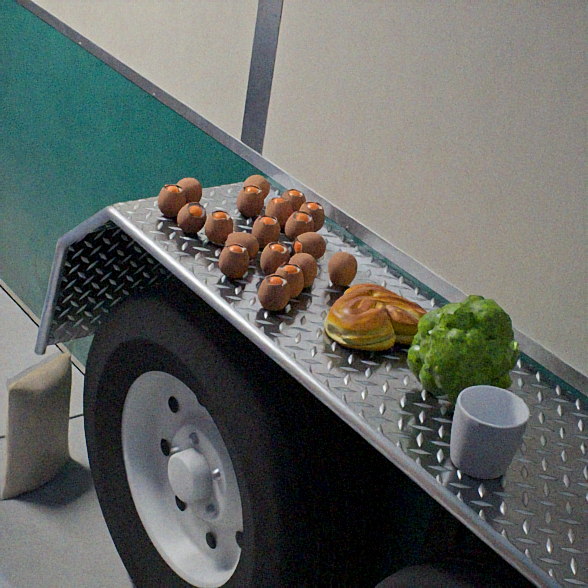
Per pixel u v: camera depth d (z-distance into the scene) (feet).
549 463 4.771
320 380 5.060
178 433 6.751
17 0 8.834
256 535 5.906
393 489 6.421
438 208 5.702
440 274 5.785
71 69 8.390
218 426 6.090
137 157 7.899
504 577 4.750
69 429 8.618
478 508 4.456
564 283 5.167
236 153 6.952
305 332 5.384
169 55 7.336
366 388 5.056
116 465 7.131
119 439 7.063
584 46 4.827
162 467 7.103
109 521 7.286
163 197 6.116
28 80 8.977
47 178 9.059
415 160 5.762
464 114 5.439
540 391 5.231
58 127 8.737
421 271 5.875
